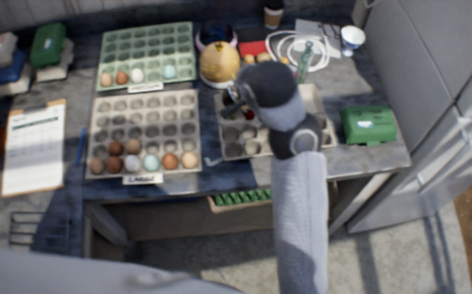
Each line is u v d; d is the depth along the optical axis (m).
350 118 0.927
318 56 1.133
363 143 0.971
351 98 1.050
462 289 1.520
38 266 0.170
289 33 1.183
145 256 1.637
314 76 1.089
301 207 0.539
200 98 1.034
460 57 0.749
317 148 0.537
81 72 1.080
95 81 1.061
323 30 1.186
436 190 1.297
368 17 1.249
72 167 0.910
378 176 1.045
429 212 1.642
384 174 1.039
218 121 0.955
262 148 0.944
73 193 0.872
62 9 1.065
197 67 1.094
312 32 1.188
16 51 0.943
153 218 1.455
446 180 1.205
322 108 0.990
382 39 1.167
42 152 0.923
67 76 1.071
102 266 0.292
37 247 0.771
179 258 1.640
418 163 1.018
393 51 1.103
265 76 0.501
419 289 1.548
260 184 0.903
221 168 0.923
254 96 0.518
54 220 0.831
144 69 1.048
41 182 0.877
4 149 0.928
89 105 1.014
